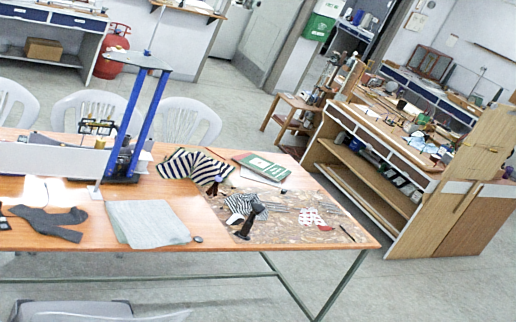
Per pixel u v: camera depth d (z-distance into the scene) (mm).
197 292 2979
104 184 2321
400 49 7263
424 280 3879
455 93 6319
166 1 5463
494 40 6609
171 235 2089
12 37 5178
